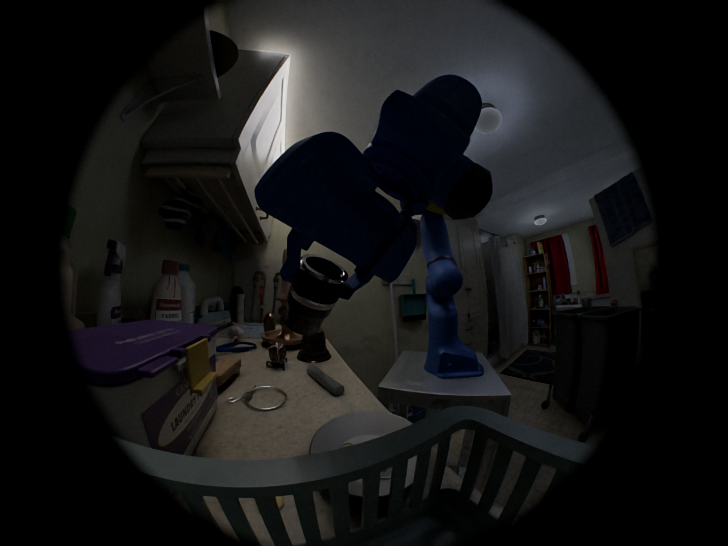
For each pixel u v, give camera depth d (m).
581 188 1.033
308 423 0.172
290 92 0.668
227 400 0.183
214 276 0.837
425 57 0.480
